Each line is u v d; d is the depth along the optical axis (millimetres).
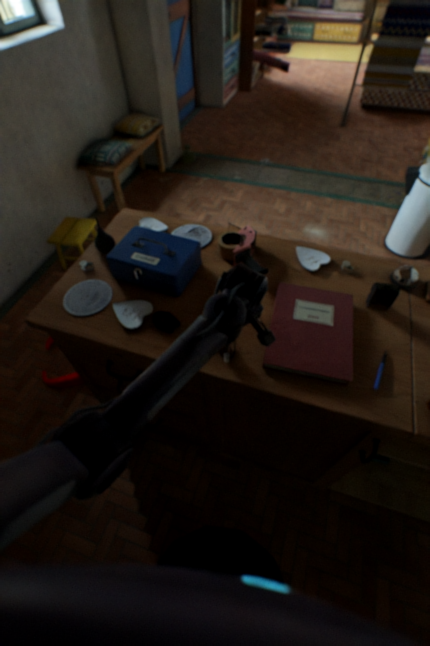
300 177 3212
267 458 1321
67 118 2345
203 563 1115
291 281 1023
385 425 738
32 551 1355
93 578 96
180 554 1132
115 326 922
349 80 5036
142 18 2444
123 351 882
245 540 1156
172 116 3125
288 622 86
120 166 2517
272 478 1521
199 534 1169
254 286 533
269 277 1035
